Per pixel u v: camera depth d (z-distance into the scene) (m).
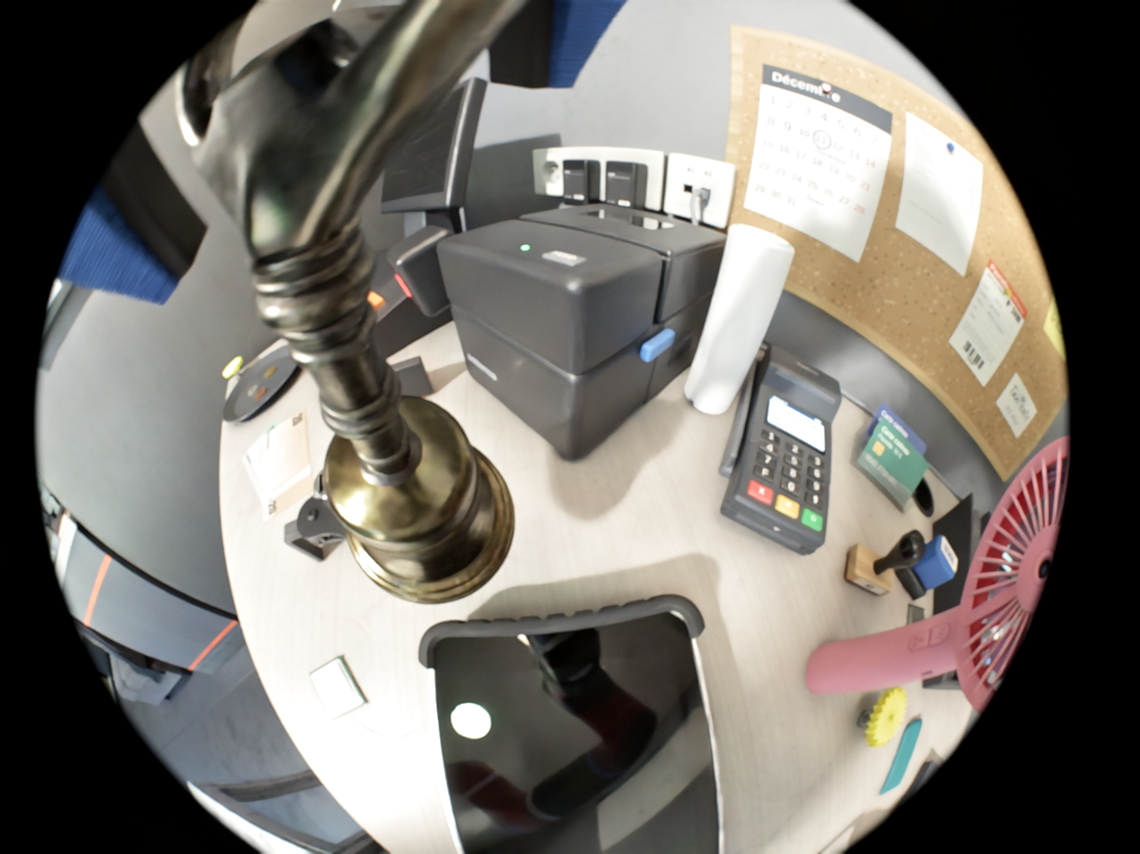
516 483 0.212
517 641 0.117
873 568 0.119
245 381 0.318
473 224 0.601
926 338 0.139
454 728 0.086
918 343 0.151
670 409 0.253
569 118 0.294
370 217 0.439
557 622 0.120
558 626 0.119
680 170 0.242
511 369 0.201
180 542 0.299
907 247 0.112
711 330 0.201
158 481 0.237
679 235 0.172
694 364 0.238
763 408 0.195
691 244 0.159
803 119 0.112
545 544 0.182
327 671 0.111
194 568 0.338
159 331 0.180
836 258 0.194
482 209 0.549
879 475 0.175
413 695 0.115
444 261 0.185
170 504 0.271
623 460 0.222
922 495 0.165
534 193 0.441
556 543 0.182
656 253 0.143
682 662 0.103
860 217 0.141
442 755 0.074
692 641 0.109
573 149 0.303
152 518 0.218
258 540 0.169
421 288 0.233
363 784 0.060
